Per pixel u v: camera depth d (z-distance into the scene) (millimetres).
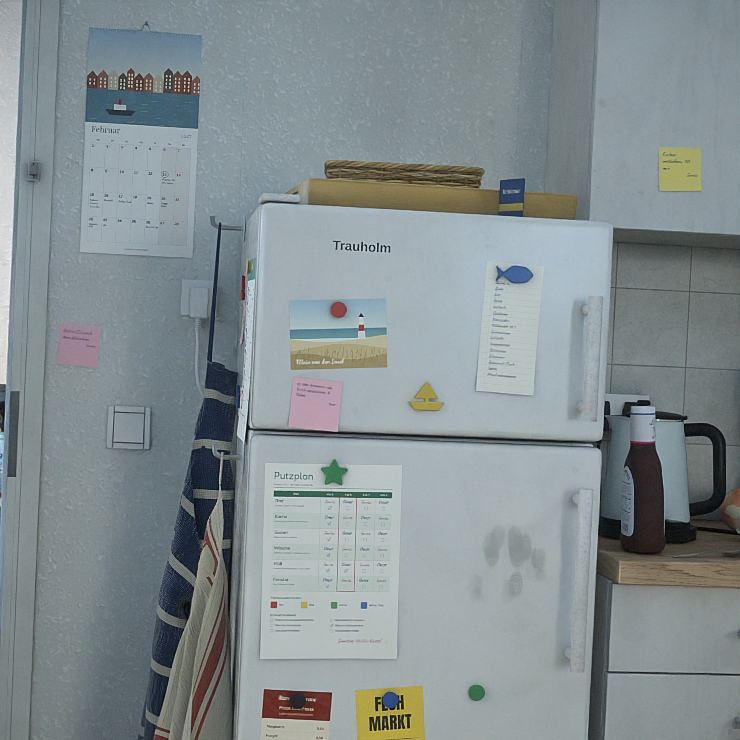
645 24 2748
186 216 2982
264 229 2384
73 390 2969
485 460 2436
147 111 2967
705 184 2771
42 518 2968
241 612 2459
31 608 2956
